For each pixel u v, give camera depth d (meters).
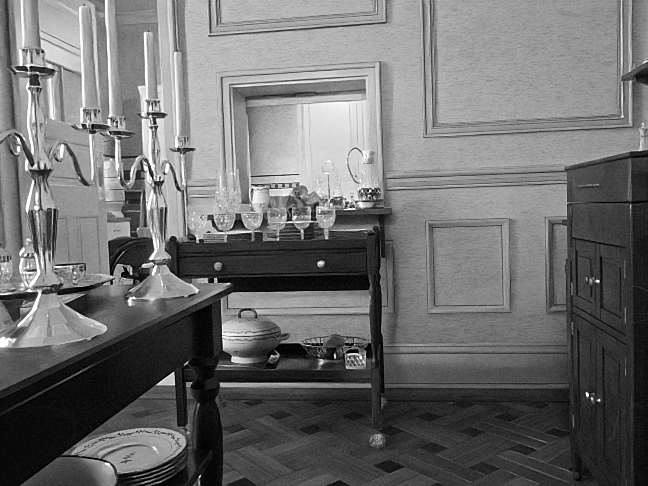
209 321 1.166
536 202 2.796
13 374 0.572
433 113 2.825
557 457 2.058
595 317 1.642
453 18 2.792
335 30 2.865
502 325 2.851
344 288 2.603
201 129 2.980
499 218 2.809
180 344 1.056
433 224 2.852
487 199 2.824
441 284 2.876
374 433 2.334
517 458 2.061
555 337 2.823
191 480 1.057
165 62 2.962
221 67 2.947
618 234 1.440
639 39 2.695
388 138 2.865
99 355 0.682
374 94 2.843
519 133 2.787
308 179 6.560
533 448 2.140
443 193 2.848
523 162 2.793
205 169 2.990
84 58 0.837
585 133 2.750
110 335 0.741
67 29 3.711
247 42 2.923
